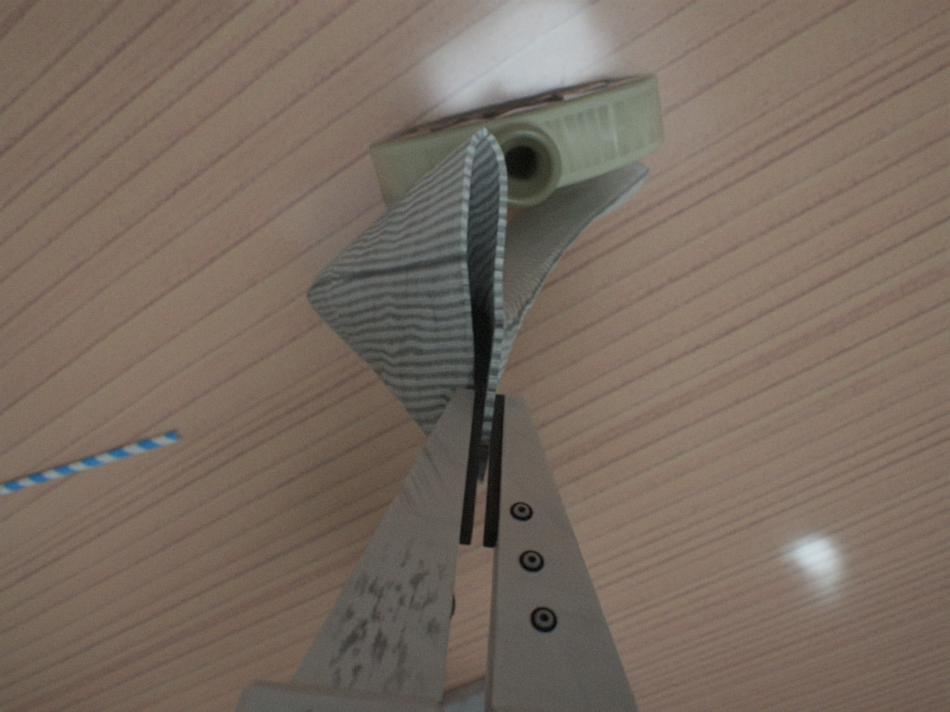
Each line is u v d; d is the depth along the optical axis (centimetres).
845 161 30.9
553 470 40.1
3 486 41.6
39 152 31.9
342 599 7.8
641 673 49.0
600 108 21.6
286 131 31.1
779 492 40.4
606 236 33.1
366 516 42.4
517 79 29.7
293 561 44.6
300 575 45.2
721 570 43.7
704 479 40.1
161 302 35.6
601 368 36.7
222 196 32.7
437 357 12.2
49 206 33.2
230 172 32.1
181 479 41.5
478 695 48.4
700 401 37.5
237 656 49.6
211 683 51.4
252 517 42.8
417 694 6.9
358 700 6.6
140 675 51.3
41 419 39.6
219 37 29.2
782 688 49.5
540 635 7.7
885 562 43.0
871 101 29.6
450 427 10.8
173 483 41.7
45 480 41.1
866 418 37.7
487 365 15.5
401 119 30.7
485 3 28.3
